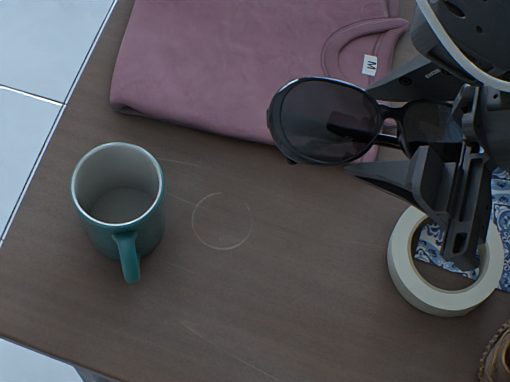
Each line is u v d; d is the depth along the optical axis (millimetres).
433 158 435
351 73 868
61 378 1550
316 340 795
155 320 810
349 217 828
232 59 875
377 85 512
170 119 853
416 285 778
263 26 886
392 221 824
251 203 838
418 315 795
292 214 832
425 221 807
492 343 765
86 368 803
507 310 791
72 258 833
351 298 804
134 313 813
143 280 822
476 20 368
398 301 801
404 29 878
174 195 845
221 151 856
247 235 829
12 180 1670
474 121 418
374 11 885
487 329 787
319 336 796
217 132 850
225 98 858
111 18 911
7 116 1712
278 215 833
